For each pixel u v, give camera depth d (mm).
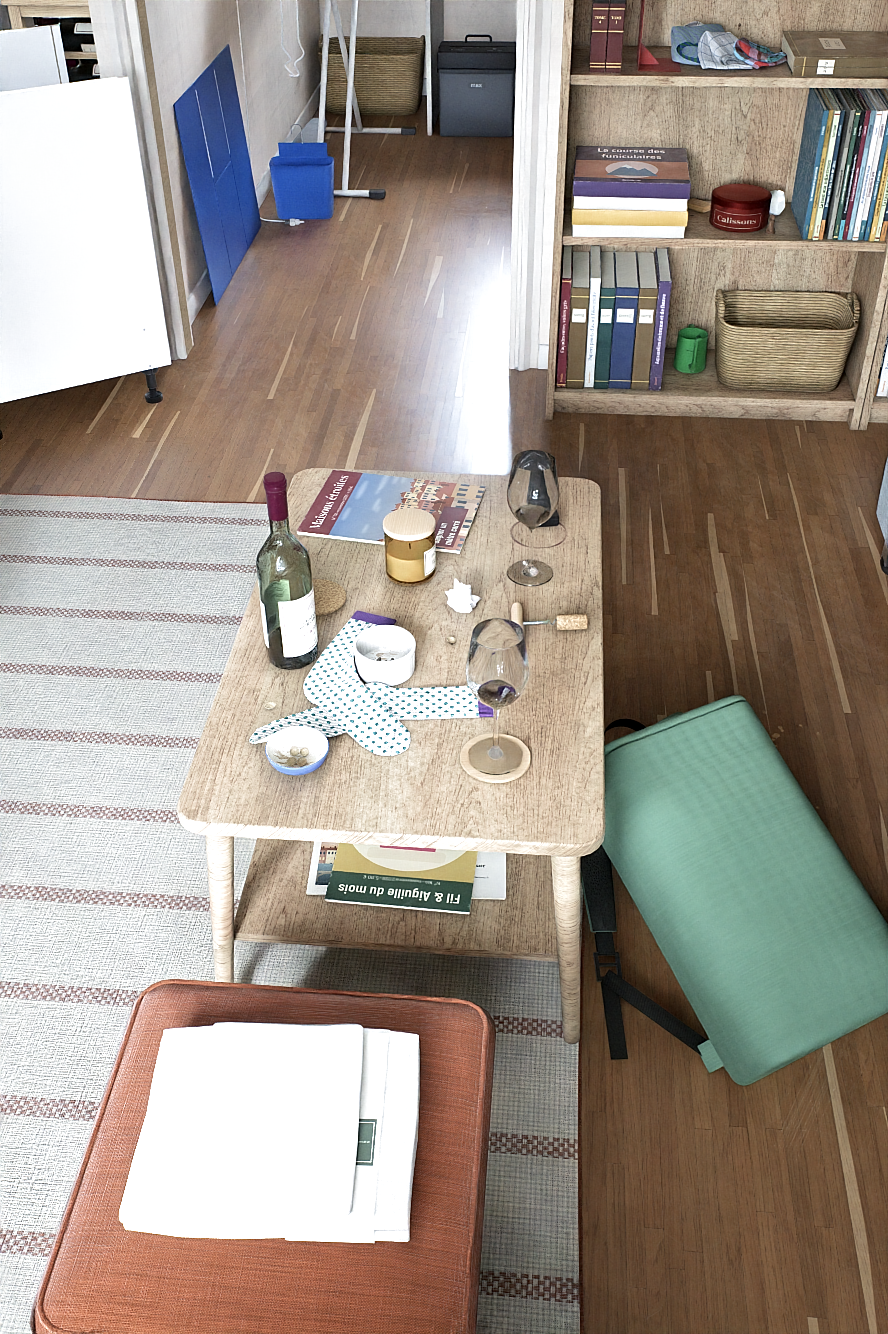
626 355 3258
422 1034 1407
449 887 1867
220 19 4043
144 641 2620
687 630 2637
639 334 3219
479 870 1900
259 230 4468
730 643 2601
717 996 1751
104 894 2090
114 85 2948
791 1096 1791
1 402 3230
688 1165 1712
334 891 1863
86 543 2910
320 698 1807
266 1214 1201
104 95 2949
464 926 1824
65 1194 1685
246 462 3199
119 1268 1209
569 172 3241
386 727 1759
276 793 1668
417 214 4576
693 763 1862
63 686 2510
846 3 2950
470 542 2128
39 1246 1630
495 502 2226
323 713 1785
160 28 3457
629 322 3203
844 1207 1664
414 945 1799
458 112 5227
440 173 4927
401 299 3984
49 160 2969
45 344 3202
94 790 2281
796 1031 1688
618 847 1878
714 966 1746
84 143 2986
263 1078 1306
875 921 1790
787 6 2965
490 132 5266
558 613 1970
